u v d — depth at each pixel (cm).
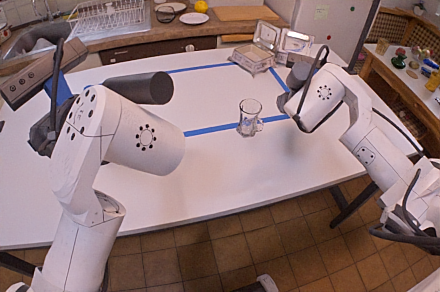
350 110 40.2
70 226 20.3
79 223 19.9
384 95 211.6
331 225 134.8
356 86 35.3
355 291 110.0
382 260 120.4
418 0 174.3
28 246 49.7
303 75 37.5
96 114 18.1
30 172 62.0
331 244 129.4
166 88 23.8
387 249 124.7
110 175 63.1
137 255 123.7
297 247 129.0
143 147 22.3
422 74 123.3
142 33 105.1
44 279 19.9
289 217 141.4
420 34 182.1
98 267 22.1
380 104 87.9
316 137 74.4
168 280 116.0
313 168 66.6
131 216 56.0
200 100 83.7
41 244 50.1
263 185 62.8
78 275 20.3
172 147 25.5
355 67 173.7
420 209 27.3
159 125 24.3
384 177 33.2
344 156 69.7
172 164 26.4
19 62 92.8
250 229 136.4
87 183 18.7
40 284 19.9
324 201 148.3
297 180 64.0
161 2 134.2
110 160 21.6
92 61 107.8
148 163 24.1
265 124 77.2
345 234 133.1
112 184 61.4
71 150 18.5
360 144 34.9
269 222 139.3
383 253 123.3
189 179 63.4
